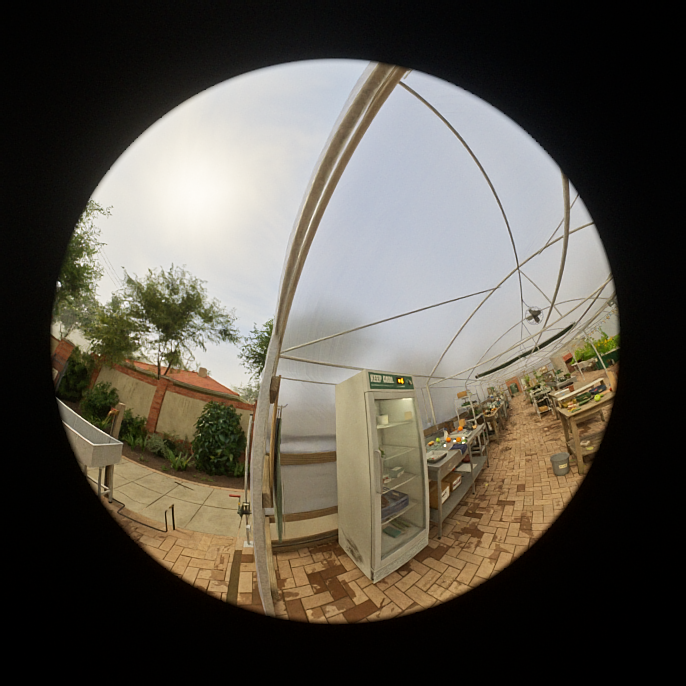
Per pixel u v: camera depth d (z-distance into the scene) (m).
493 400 4.883
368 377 1.114
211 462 1.648
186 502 0.593
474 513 0.497
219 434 2.037
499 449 1.522
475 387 4.090
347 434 1.123
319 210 0.268
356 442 0.977
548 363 4.043
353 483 0.827
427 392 2.486
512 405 4.764
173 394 2.453
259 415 0.549
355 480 0.822
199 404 2.773
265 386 0.632
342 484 0.939
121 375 1.537
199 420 1.997
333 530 0.734
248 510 0.630
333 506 0.904
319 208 0.264
